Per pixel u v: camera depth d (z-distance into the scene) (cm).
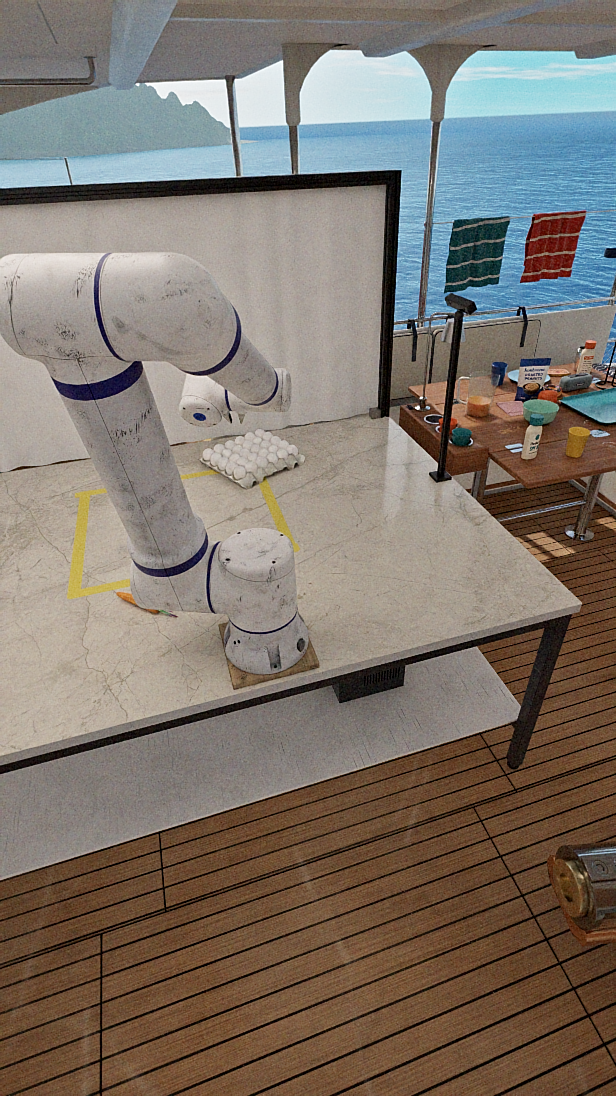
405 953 147.0
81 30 189.3
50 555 165.9
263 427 232.5
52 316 70.1
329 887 160.4
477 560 158.9
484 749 194.8
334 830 173.5
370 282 212.2
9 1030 136.3
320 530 172.9
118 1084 128.0
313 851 168.5
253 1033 134.7
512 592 147.6
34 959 148.0
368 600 146.4
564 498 325.1
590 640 234.9
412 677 191.9
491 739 198.0
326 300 209.8
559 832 171.3
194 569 112.3
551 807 177.6
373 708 182.0
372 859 166.3
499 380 269.1
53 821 154.3
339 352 222.9
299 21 169.7
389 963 145.4
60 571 159.6
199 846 170.6
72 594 151.3
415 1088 126.3
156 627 140.3
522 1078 127.1
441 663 196.6
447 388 178.1
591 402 250.8
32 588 153.8
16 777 165.3
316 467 205.6
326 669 127.9
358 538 169.0
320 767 165.5
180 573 110.5
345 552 163.5
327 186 184.1
